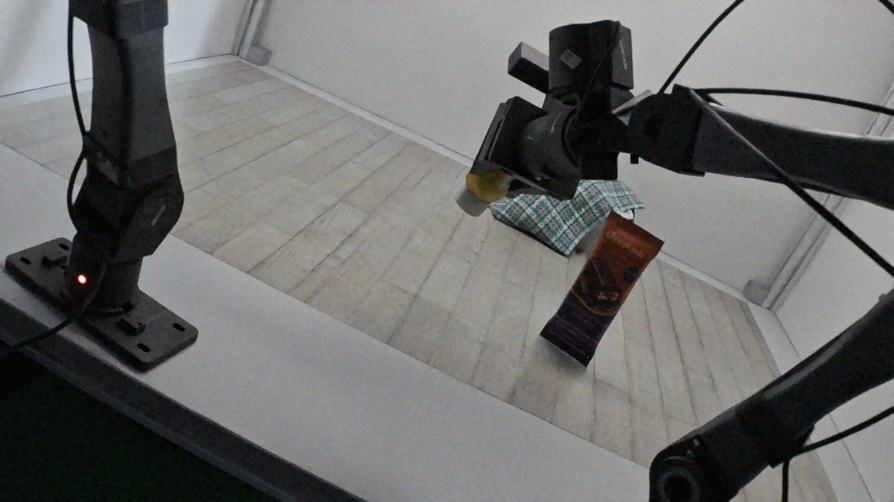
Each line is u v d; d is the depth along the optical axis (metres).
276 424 0.550
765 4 1.231
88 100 0.951
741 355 1.106
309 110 1.323
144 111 0.476
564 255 1.180
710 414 0.873
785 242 1.383
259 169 0.981
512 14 1.348
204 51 1.351
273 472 0.526
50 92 0.924
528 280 1.021
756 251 1.405
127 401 0.559
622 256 0.795
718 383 0.970
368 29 1.423
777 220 1.372
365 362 0.677
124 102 0.463
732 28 1.261
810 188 0.442
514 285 0.984
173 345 0.566
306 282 0.763
